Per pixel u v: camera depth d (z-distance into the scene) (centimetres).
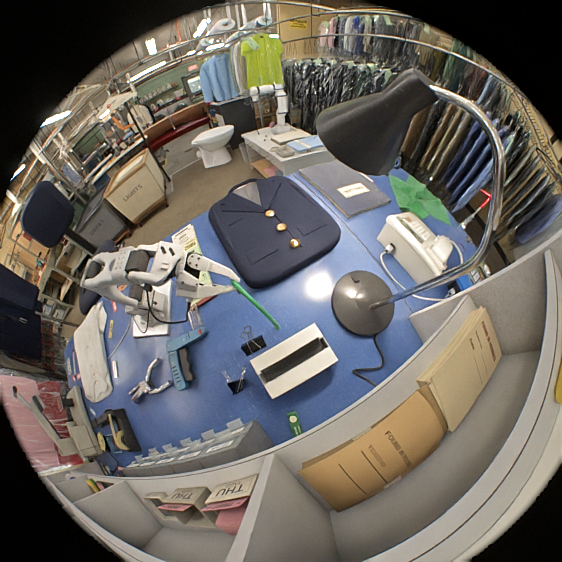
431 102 5.0
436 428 11.6
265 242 40.3
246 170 180.0
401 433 12.1
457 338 16.6
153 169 127.0
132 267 16.8
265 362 32.1
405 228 35.4
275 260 38.9
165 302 39.6
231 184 172.2
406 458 11.0
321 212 42.9
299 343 33.0
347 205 46.9
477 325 15.5
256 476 13.3
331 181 50.4
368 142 13.1
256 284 38.6
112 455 24.3
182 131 154.0
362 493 10.5
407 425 12.3
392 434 12.3
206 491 12.0
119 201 109.7
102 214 102.9
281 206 43.7
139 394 31.5
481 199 134.3
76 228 84.4
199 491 11.5
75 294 141.5
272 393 30.4
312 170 52.4
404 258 40.0
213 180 177.7
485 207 135.0
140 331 37.4
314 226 41.1
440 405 13.2
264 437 30.1
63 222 30.2
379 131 11.3
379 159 15.2
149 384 34.5
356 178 51.2
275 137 116.5
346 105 10.9
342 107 11.3
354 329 36.9
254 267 38.5
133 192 115.9
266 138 123.2
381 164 16.0
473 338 15.0
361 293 37.6
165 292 40.5
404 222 37.1
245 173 177.9
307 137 112.6
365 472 11.0
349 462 11.9
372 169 16.9
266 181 46.5
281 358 32.3
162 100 181.1
